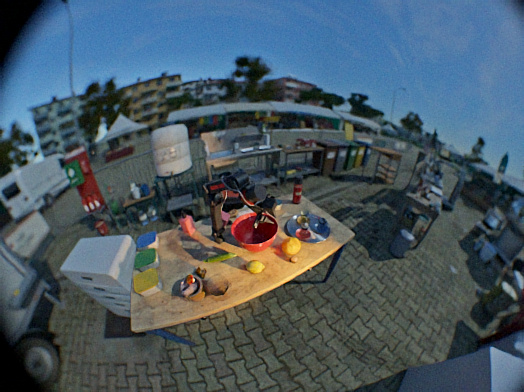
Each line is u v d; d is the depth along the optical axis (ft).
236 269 2.563
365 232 7.130
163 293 1.785
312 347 2.821
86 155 3.121
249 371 2.103
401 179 14.620
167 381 1.129
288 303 4.137
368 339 2.772
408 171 18.260
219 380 1.692
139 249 2.432
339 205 9.265
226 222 3.459
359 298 4.132
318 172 13.256
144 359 1.352
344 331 3.168
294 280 4.925
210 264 2.572
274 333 3.224
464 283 3.119
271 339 3.045
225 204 6.344
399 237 5.349
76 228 4.037
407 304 3.469
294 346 2.868
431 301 3.191
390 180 13.873
